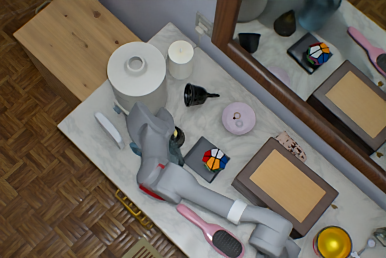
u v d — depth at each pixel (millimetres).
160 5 1582
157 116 1257
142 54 1284
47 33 1903
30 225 2237
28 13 2538
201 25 1412
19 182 2292
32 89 2422
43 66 1935
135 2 1740
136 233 2233
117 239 2224
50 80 2162
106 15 1928
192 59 1421
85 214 2254
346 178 1432
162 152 1098
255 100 1497
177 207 1387
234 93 1502
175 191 980
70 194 2280
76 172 2308
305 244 1378
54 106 2399
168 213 1398
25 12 2540
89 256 2202
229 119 1472
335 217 1400
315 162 1444
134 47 1294
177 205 1390
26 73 2445
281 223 925
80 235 2228
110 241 2221
